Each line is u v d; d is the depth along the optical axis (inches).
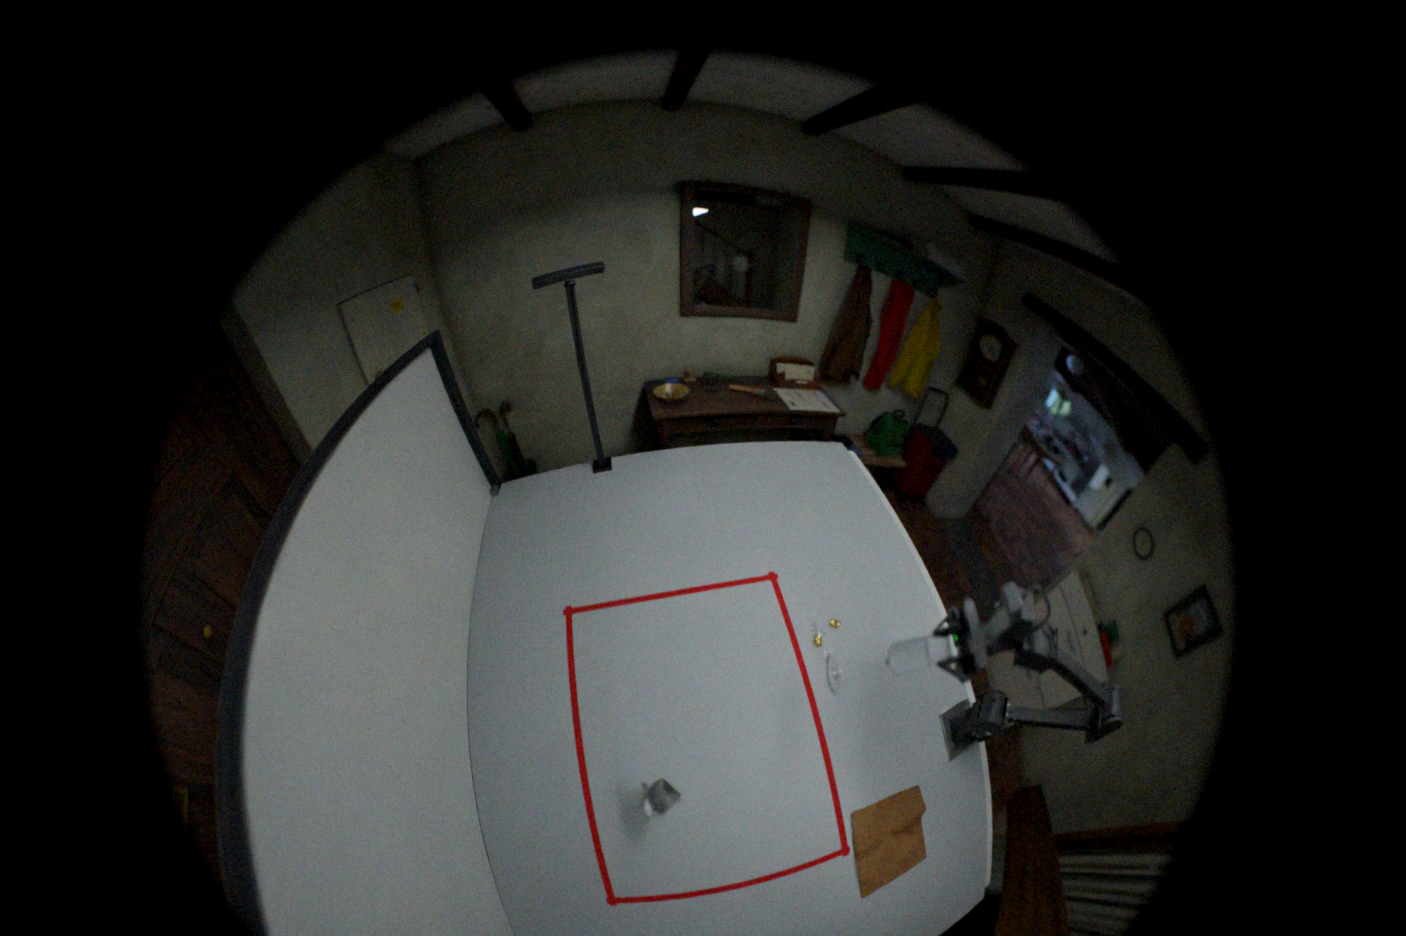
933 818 20.79
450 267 19.19
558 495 38.14
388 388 13.99
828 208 18.55
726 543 34.70
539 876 19.38
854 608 31.38
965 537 80.09
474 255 19.50
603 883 19.70
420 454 21.30
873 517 37.18
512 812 22.13
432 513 24.27
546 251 24.91
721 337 48.33
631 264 31.82
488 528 36.06
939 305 31.10
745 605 31.47
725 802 23.48
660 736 26.03
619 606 31.34
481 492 35.45
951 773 22.76
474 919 12.22
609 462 40.06
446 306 26.27
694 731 26.25
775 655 29.24
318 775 6.25
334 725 9.16
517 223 17.10
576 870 20.12
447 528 27.17
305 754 5.85
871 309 39.90
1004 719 17.65
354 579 13.43
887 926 15.19
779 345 50.46
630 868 20.58
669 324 44.55
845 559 34.08
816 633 30.18
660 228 25.52
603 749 25.39
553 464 68.11
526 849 20.57
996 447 53.80
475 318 31.71
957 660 15.47
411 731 16.98
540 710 26.67
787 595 31.98
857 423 70.15
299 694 6.80
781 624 30.60
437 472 24.77
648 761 25.05
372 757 11.74
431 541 24.12
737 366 54.70
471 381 43.09
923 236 16.76
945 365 49.27
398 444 17.55
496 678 27.79
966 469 63.20
